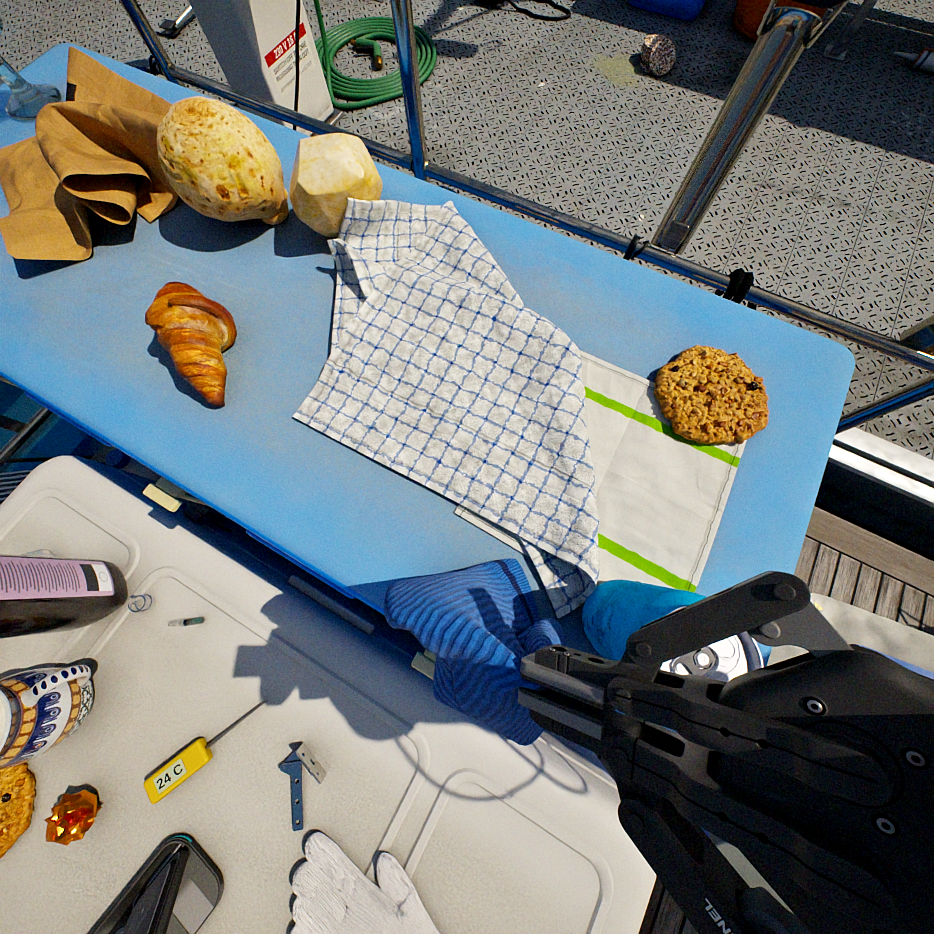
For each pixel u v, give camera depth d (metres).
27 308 0.407
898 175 1.223
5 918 0.379
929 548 1.039
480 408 0.349
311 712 0.427
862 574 0.856
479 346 0.358
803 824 0.099
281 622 0.457
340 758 0.413
